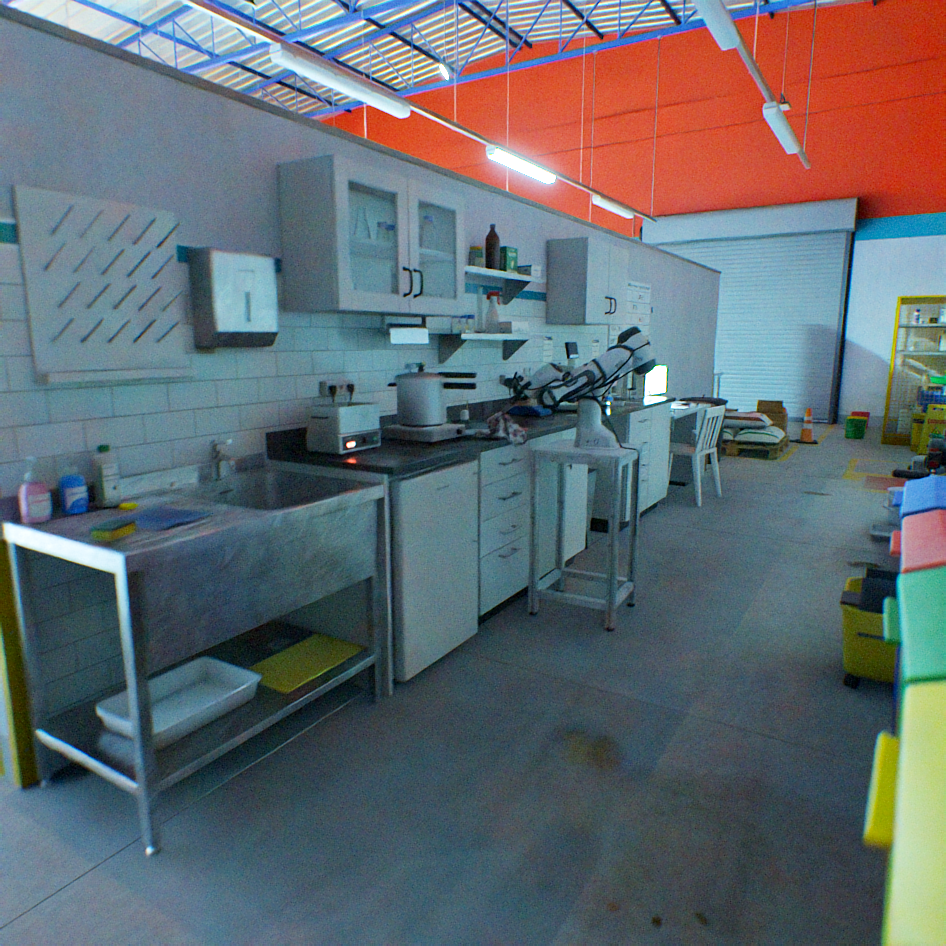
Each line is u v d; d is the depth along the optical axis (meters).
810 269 11.089
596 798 2.055
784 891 1.708
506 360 4.398
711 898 1.686
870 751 2.289
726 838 1.890
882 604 2.550
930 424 8.007
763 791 2.086
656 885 1.727
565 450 3.221
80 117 2.053
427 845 1.864
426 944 1.558
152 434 2.352
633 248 6.174
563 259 4.677
